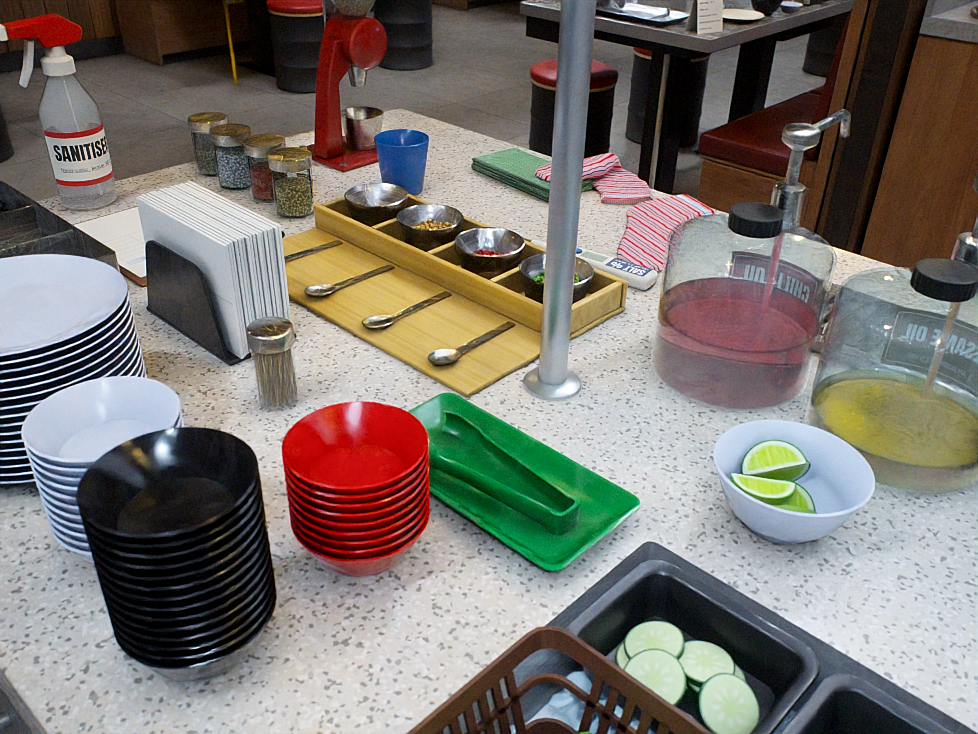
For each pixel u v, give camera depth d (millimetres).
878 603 640
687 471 761
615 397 853
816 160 2795
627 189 1288
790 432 728
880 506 728
